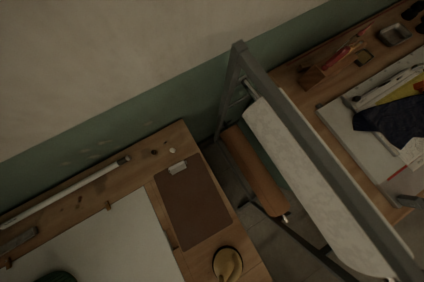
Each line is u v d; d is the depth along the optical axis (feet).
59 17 0.562
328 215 1.049
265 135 1.253
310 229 4.086
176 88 1.370
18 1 0.480
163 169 1.822
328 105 1.971
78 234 1.644
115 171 1.819
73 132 1.157
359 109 1.953
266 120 1.206
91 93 0.935
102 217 1.687
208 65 1.319
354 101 1.862
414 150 1.807
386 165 1.763
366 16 2.419
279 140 1.169
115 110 1.191
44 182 1.614
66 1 0.535
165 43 0.900
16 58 0.600
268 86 0.905
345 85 2.115
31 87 0.723
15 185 1.374
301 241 1.875
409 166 1.758
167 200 1.720
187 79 1.337
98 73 0.842
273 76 2.161
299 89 2.103
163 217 1.683
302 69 2.103
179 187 1.757
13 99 0.727
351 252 1.005
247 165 2.711
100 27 0.657
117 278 1.537
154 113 1.559
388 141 1.799
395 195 1.676
